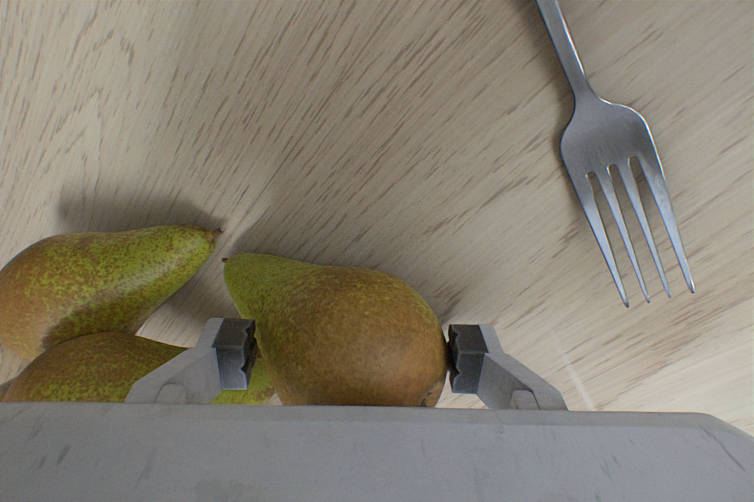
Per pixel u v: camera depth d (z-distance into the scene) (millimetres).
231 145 195
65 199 249
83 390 170
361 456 106
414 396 149
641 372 170
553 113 146
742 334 152
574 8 133
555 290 169
